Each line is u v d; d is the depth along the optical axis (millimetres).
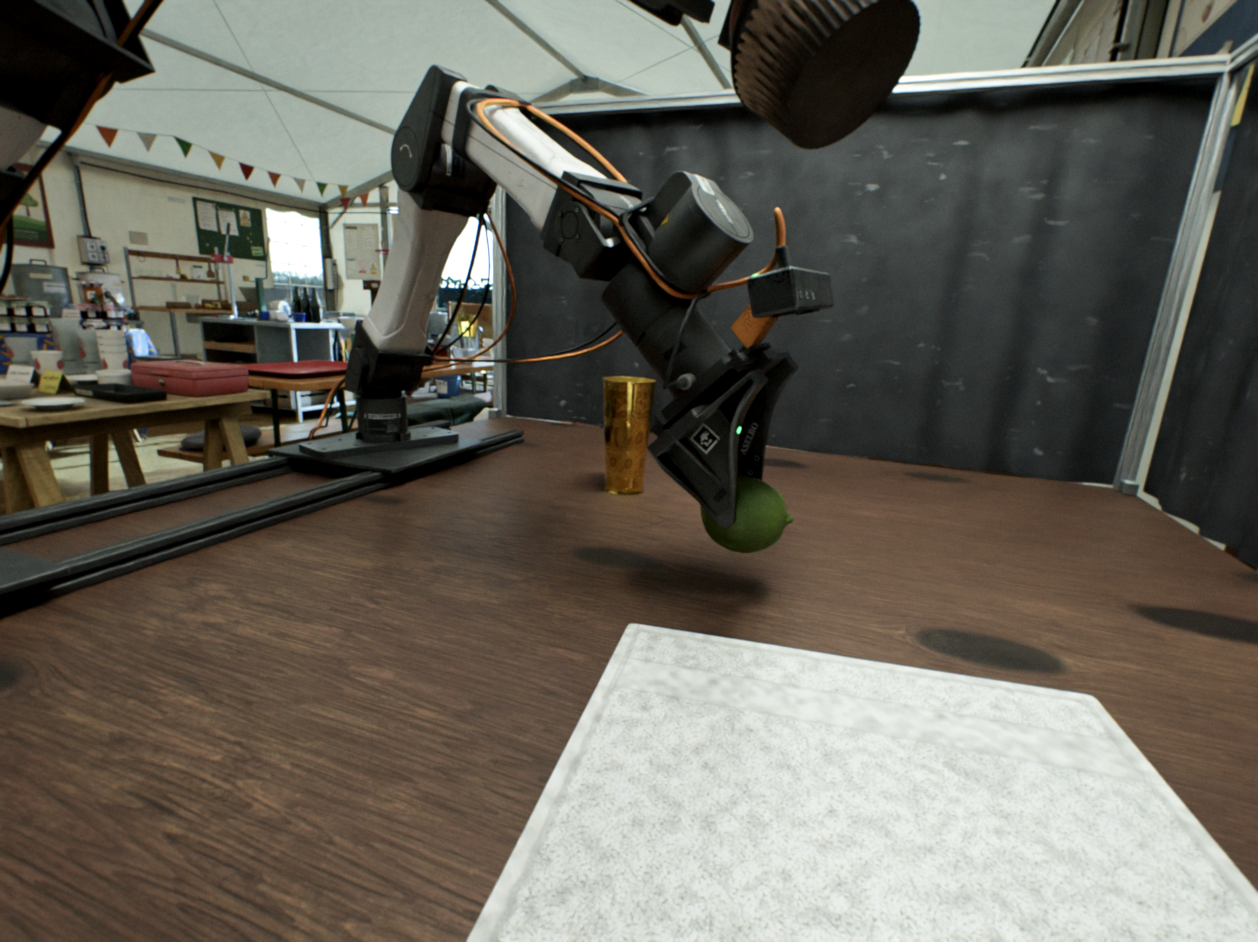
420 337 767
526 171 530
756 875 245
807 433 1073
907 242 967
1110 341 899
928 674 394
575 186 480
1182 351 857
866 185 962
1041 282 917
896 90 895
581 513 685
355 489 699
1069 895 243
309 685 356
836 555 599
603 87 6828
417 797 280
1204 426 759
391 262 708
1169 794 301
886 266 984
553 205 502
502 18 5607
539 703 351
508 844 258
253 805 271
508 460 905
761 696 362
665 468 462
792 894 238
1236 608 526
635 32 4757
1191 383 815
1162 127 828
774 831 267
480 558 548
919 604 502
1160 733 353
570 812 271
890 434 1038
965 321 965
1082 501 844
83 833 252
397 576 504
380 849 252
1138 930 231
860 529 680
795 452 1065
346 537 581
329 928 220
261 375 2112
